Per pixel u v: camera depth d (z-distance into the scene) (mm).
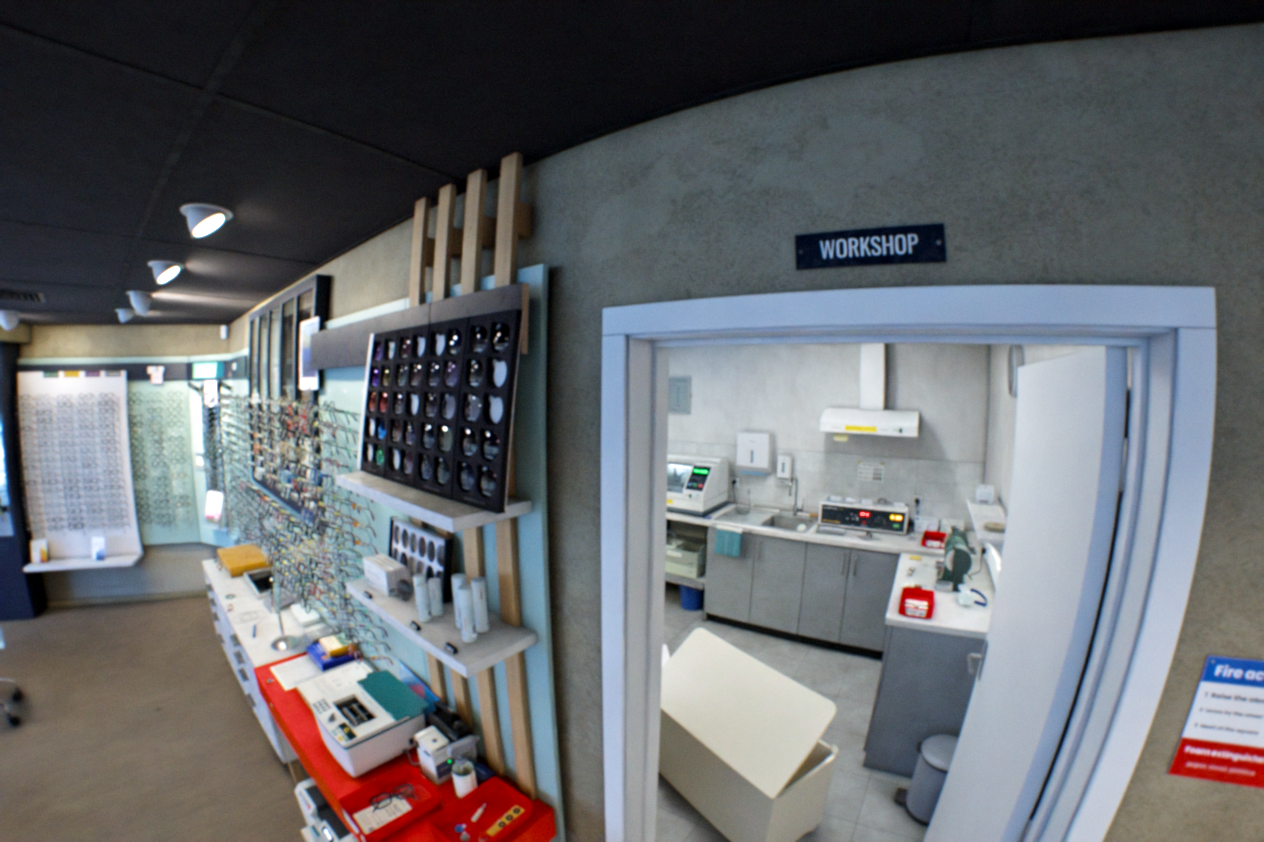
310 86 655
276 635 1787
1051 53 472
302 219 1304
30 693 1560
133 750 1496
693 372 4426
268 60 558
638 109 847
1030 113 508
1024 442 1183
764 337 860
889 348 3431
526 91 772
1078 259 497
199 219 1059
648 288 906
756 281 783
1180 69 370
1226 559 381
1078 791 475
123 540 2803
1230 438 383
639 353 960
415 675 1459
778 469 3893
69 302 1866
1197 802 363
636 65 701
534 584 1059
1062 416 817
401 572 1212
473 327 1030
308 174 1002
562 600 1073
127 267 1456
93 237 1081
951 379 3169
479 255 1116
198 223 1060
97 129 583
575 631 1055
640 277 915
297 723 1260
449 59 652
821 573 3187
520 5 542
